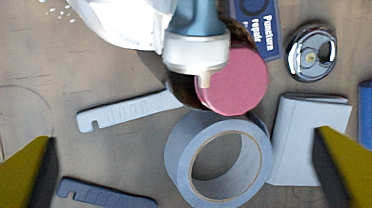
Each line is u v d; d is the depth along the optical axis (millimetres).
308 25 574
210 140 543
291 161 619
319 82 621
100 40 514
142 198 587
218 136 599
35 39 493
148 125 565
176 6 290
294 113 597
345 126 629
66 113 529
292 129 603
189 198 560
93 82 527
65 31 500
